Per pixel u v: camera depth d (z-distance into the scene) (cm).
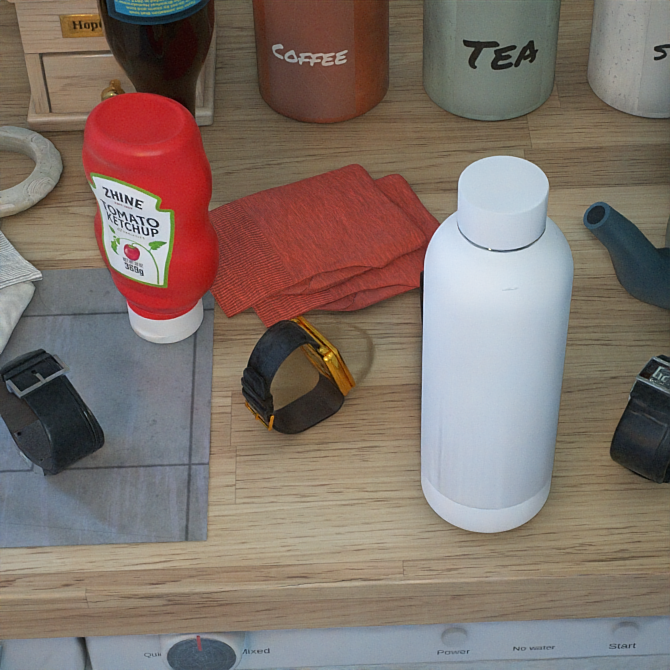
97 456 94.3
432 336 81.1
